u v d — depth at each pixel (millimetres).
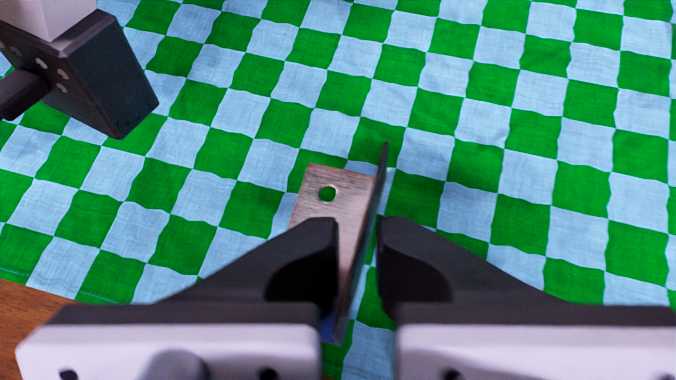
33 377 65
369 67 341
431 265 103
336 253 121
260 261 107
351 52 347
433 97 328
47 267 290
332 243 120
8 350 272
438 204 295
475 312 68
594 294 269
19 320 278
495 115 320
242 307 70
